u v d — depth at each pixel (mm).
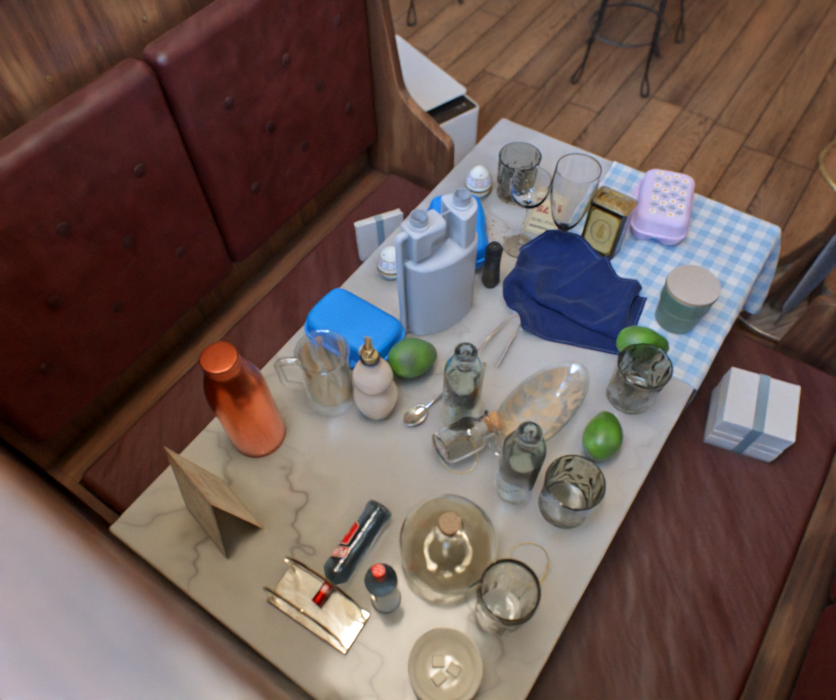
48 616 171
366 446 962
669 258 1142
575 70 2678
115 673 163
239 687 161
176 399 1331
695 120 2488
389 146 1632
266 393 862
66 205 968
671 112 2518
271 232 1428
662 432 962
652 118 2501
